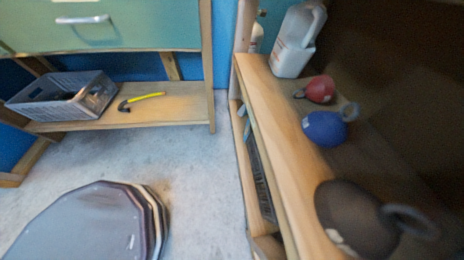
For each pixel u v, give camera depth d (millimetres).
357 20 385
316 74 553
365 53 374
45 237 302
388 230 135
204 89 874
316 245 179
